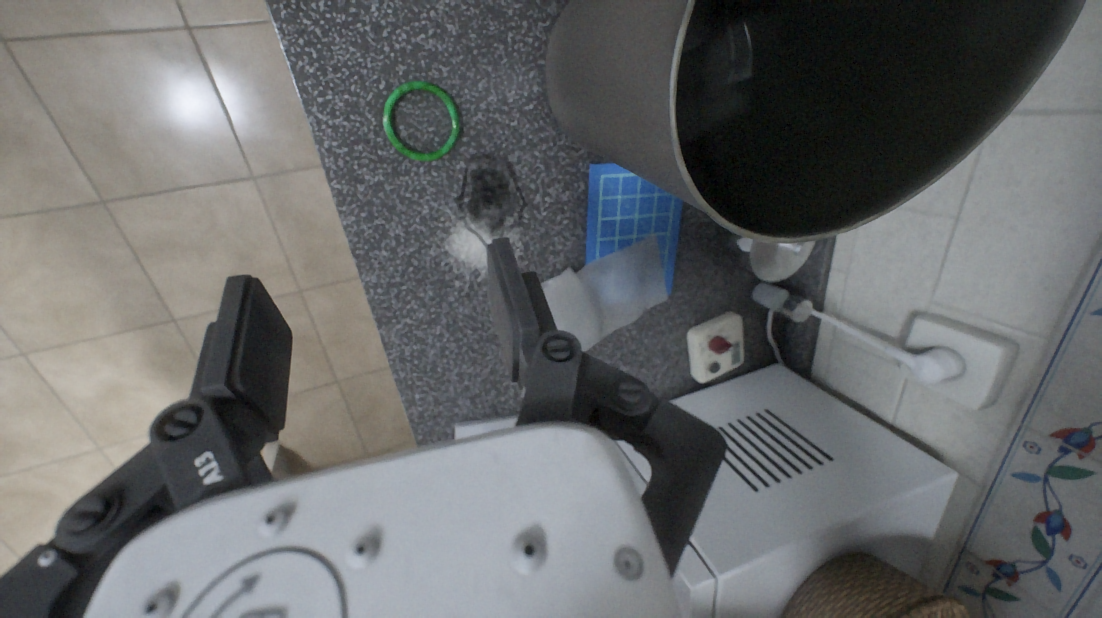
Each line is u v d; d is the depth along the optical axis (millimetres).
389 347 523
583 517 84
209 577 75
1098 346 409
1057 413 448
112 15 982
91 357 1227
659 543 96
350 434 1572
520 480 88
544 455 92
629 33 246
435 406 576
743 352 688
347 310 1393
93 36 986
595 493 87
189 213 1163
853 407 661
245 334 116
